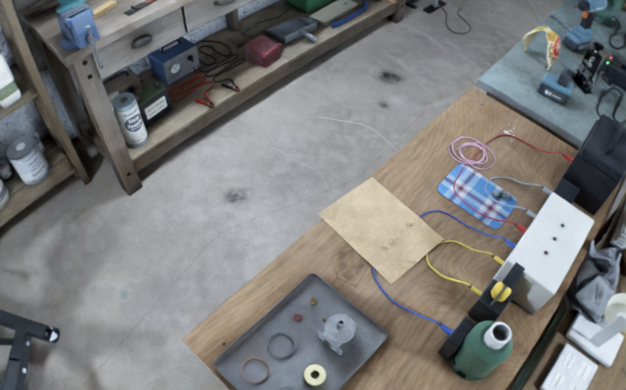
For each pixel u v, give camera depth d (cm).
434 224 112.8
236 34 275.4
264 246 206.7
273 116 258.9
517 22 340.2
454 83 284.2
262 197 223.6
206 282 194.4
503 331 80.1
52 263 195.5
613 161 104.3
